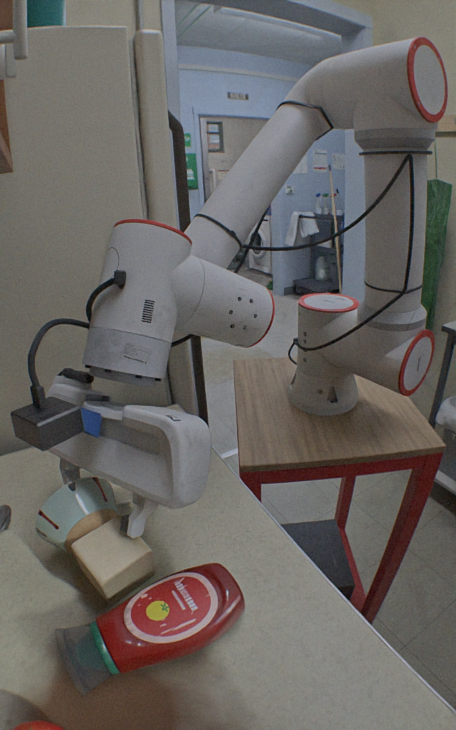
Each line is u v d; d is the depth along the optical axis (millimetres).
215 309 360
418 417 674
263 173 463
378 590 800
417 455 596
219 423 2103
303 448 623
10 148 372
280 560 344
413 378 565
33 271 475
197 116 3116
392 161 424
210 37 2638
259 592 312
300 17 1191
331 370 682
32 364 257
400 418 677
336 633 266
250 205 465
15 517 398
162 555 356
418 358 553
